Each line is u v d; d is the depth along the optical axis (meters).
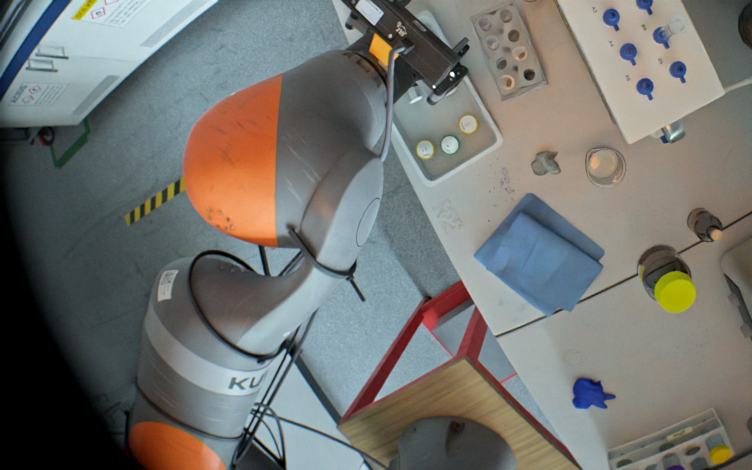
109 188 1.662
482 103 0.758
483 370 0.855
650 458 0.688
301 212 0.339
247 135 0.328
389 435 0.821
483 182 0.772
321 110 0.377
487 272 0.767
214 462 0.283
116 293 1.644
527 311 0.765
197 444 0.276
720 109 0.775
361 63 0.457
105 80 1.465
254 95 0.359
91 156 1.667
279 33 1.683
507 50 0.774
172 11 1.426
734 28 0.779
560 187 0.771
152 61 1.681
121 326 1.638
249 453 0.396
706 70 0.589
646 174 0.772
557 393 0.760
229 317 0.319
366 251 1.658
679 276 0.635
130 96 1.676
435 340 1.648
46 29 0.867
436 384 0.826
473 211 0.770
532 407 1.638
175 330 0.296
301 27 1.684
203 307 0.312
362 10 0.456
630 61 0.581
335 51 0.454
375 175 0.387
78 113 1.491
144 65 1.681
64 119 1.432
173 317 0.299
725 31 0.779
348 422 0.821
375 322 1.649
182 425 0.273
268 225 0.336
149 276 1.650
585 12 0.591
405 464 0.718
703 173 0.772
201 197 0.316
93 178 1.663
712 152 0.773
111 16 1.167
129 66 1.525
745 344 0.762
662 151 0.773
